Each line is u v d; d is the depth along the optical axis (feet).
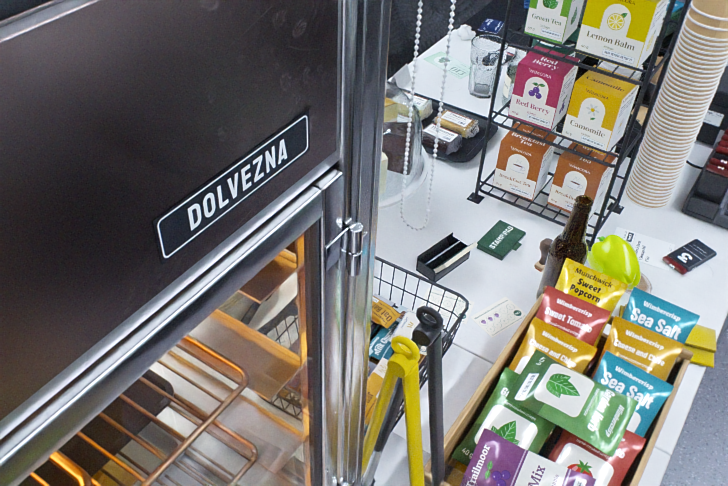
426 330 2.149
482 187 4.876
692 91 4.177
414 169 4.441
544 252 4.189
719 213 4.583
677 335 3.402
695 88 4.157
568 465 3.045
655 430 3.181
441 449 2.529
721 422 7.053
